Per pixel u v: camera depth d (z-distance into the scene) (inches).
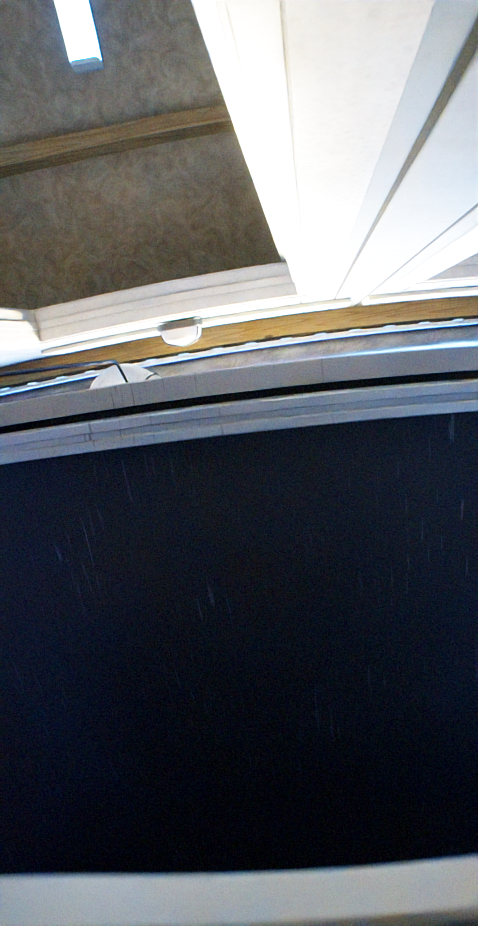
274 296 67.87
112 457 25.06
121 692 30.17
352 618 28.25
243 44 9.75
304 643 28.81
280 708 30.48
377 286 68.96
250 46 9.85
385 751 31.84
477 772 32.74
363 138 15.14
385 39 9.85
